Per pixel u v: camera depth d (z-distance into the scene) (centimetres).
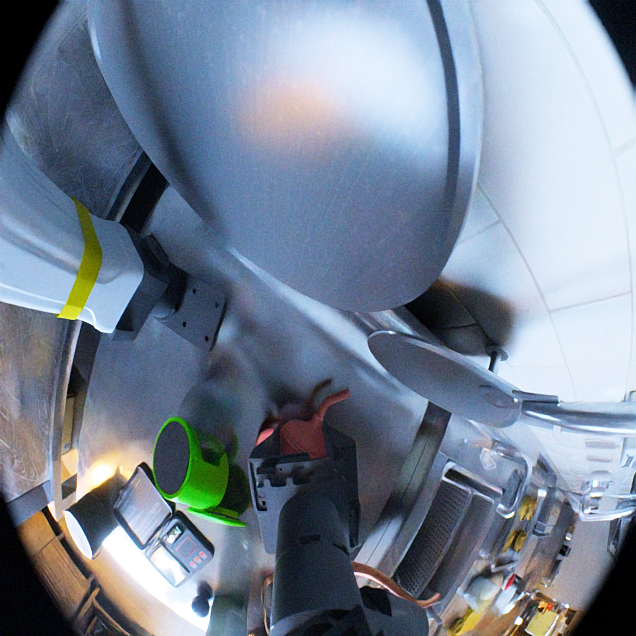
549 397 9.0
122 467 23.0
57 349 17.7
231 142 10.6
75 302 7.9
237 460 28.5
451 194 6.0
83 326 31.7
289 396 31.2
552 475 42.3
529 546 41.1
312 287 22.2
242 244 24.9
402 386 35.3
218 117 9.3
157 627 60.6
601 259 5.9
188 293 28.4
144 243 16.8
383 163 7.1
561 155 5.7
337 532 13.0
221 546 25.8
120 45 5.5
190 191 20.9
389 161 6.8
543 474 44.2
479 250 15.7
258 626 24.1
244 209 16.9
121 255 12.2
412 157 6.2
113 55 6.2
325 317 33.5
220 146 11.4
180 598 21.2
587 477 13.1
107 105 14.4
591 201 5.1
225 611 20.6
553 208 8.0
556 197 7.4
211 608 20.9
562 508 52.0
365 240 11.3
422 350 17.8
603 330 7.7
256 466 18.0
